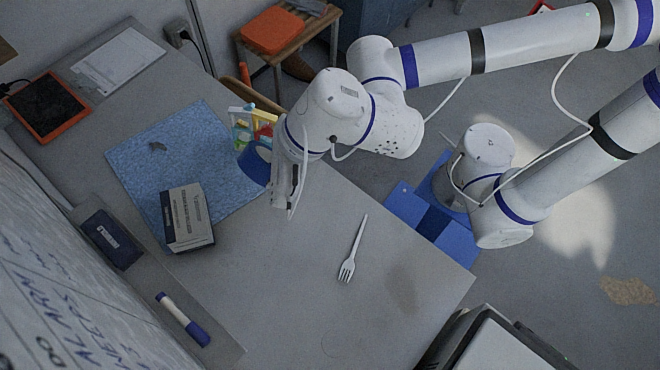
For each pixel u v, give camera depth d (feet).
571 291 6.155
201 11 5.937
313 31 6.688
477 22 9.079
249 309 3.364
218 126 4.239
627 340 5.816
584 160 2.671
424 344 3.270
